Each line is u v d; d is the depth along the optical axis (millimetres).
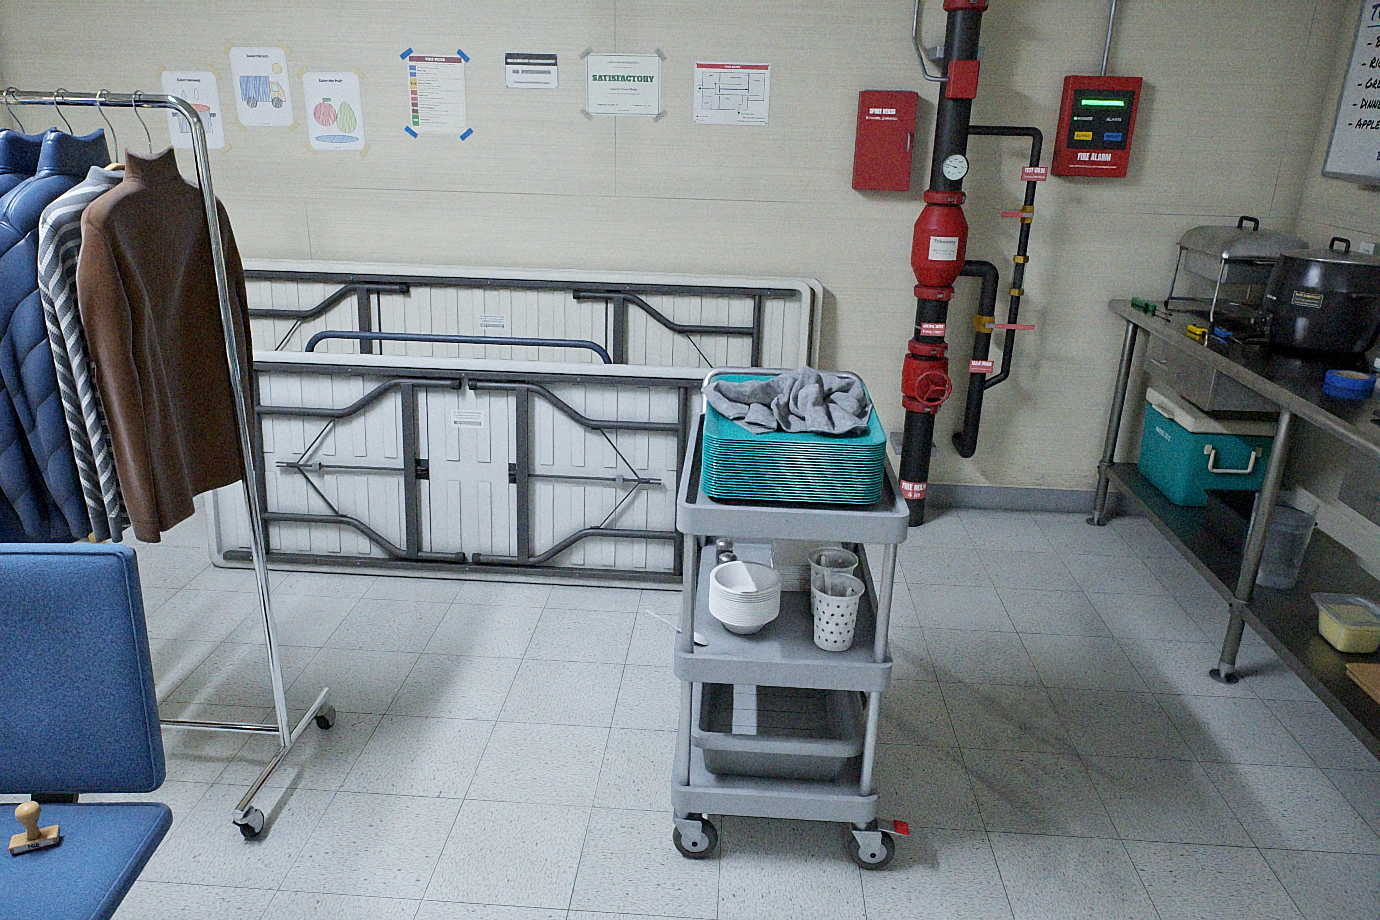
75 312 1730
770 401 2010
